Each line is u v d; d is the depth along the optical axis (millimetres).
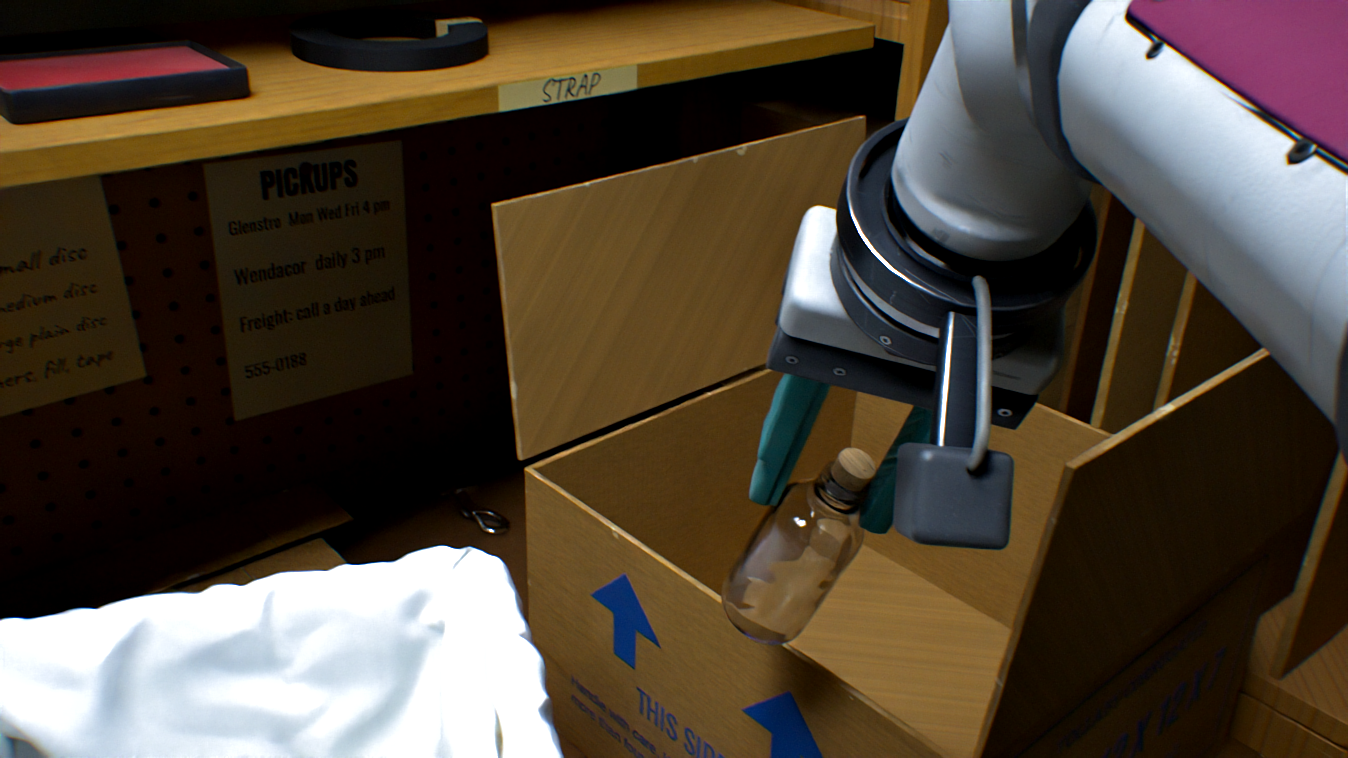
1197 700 720
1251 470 590
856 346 359
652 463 798
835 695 566
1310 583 778
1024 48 252
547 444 734
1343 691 808
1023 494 845
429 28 767
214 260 874
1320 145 153
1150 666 640
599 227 717
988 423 286
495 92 683
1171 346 844
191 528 920
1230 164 167
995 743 514
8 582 867
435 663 604
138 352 863
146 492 906
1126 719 644
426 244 983
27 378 822
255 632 570
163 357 876
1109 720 626
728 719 638
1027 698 516
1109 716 624
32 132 559
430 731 606
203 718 578
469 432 1085
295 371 948
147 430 889
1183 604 641
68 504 872
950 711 811
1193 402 485
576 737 771
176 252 854
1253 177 162
